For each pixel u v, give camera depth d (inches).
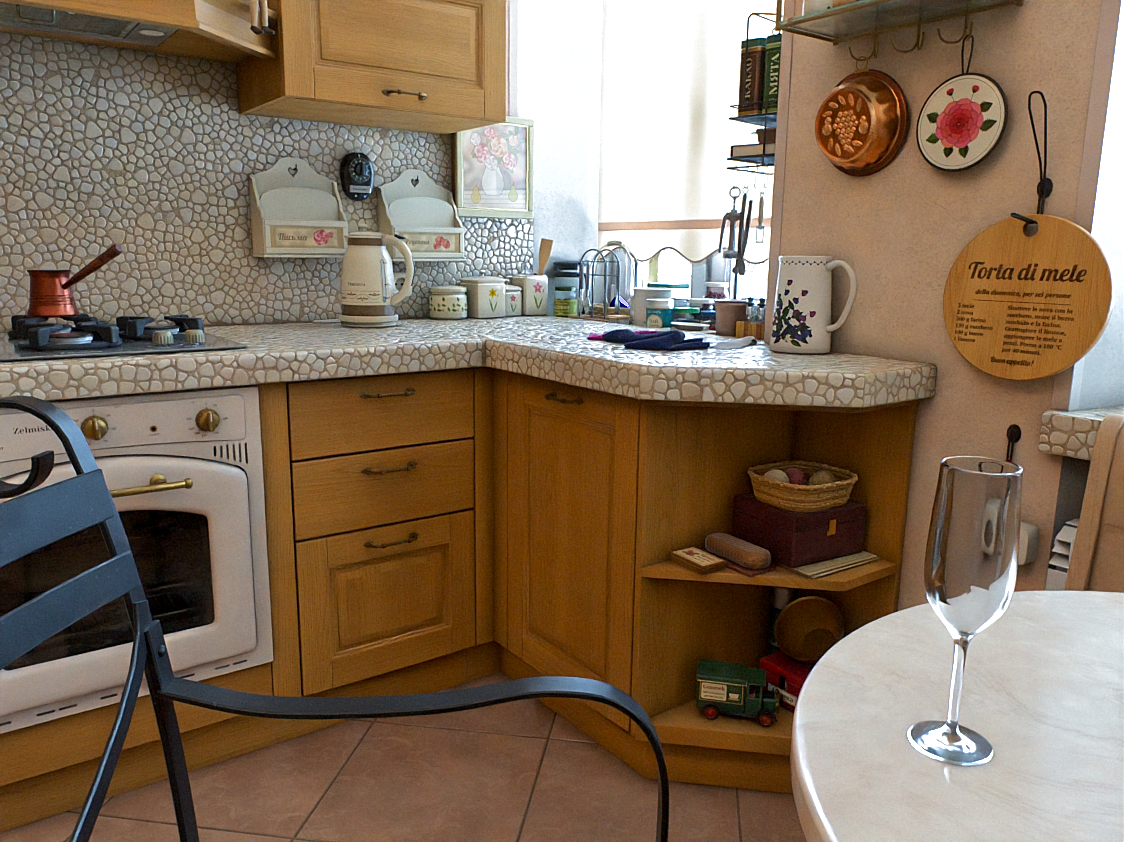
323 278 93.89
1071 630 33.25
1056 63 55.79
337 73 77.90
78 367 59.45
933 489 65.90
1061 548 58.03
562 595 76.10
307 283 92.89
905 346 66.53
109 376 60.69
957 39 60.80
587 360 66.46
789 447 75.21
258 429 68.29
